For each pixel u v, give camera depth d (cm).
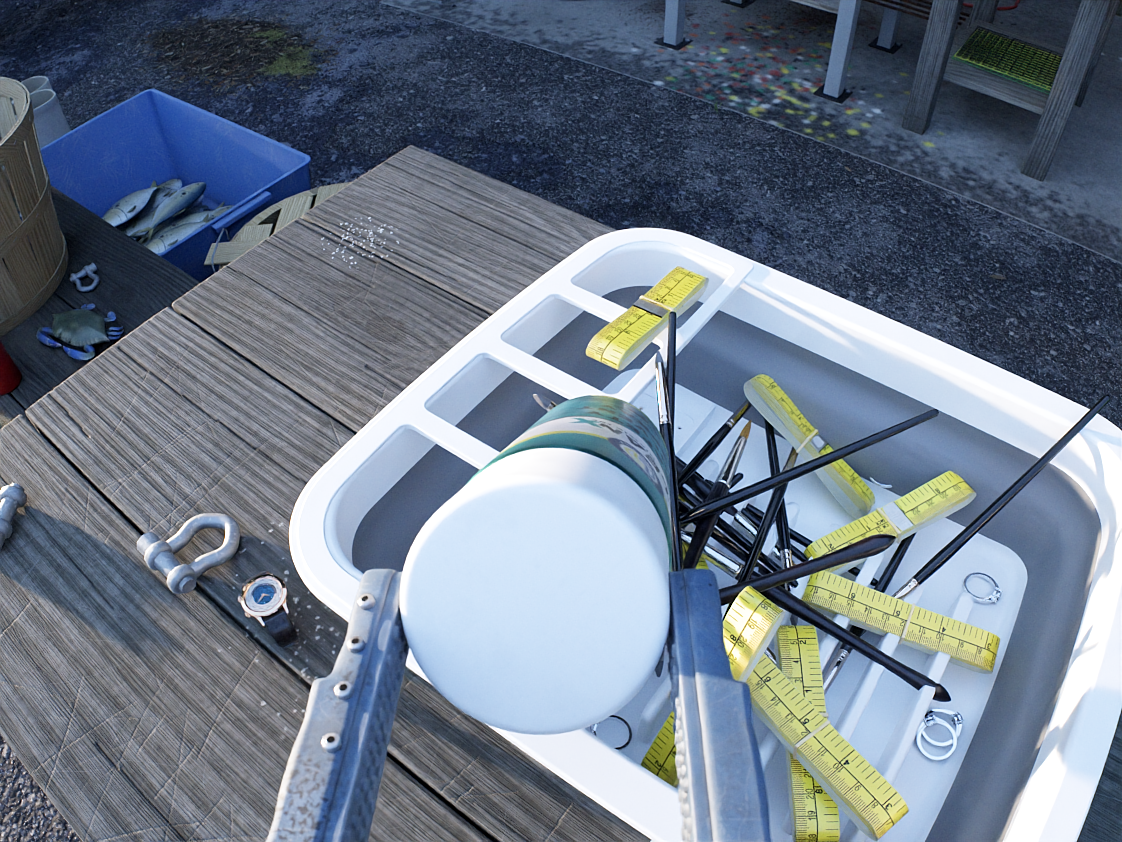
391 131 243.0
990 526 47.0
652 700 39.1
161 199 210.1
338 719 16.1
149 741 42.3
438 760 41.9
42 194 125.3
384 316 64.3
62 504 52.9
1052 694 35.7
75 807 39.7
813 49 276.8
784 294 49.2
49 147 193.2
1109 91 263.8
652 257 52.7
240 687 44.6
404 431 42.0
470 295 65.7
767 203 215.3
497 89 258.5
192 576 47.9
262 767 41.6
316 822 14.2
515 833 39.4
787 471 41.4
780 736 36.1
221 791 40.7
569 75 263.9
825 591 43.1
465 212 73.0
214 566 49.0
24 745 41.8
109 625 47.0
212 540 51.0
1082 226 209.8
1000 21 299.7
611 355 42.6
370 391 59.1
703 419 54.1
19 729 42.4
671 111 247.4
